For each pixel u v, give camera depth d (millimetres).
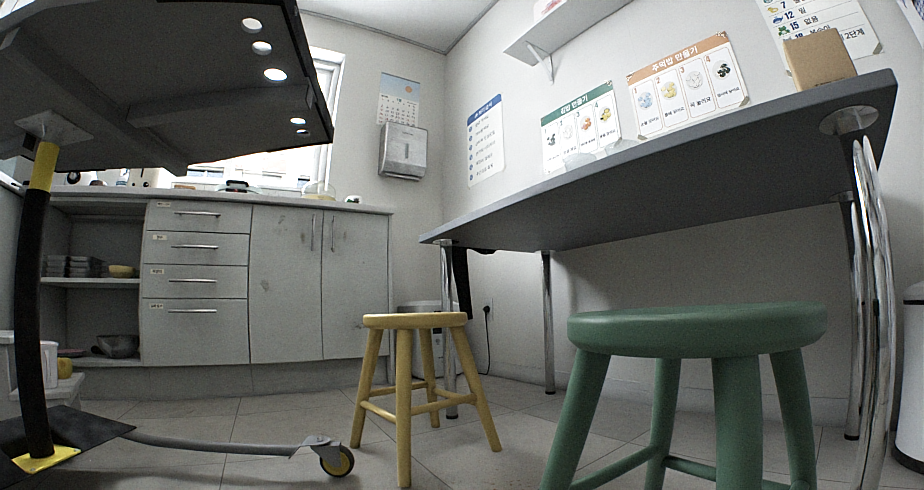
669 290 1055
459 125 2160
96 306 1009
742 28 773
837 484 394
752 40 756
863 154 272
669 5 964
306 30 1723
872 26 457
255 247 1241
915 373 363
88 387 779
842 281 632
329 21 1816
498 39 1827
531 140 1597
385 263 1602
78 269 809
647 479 452
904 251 497
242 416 957
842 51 272
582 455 751
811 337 188
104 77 260
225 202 1165
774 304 281
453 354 1096
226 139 536
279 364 1320
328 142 624
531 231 1030
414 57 2217
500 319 1776
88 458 427
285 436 835
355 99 1943
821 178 499
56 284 774
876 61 479
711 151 452
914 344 373
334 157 1859
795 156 428
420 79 2242
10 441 204
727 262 898
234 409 1019
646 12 1045
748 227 844
